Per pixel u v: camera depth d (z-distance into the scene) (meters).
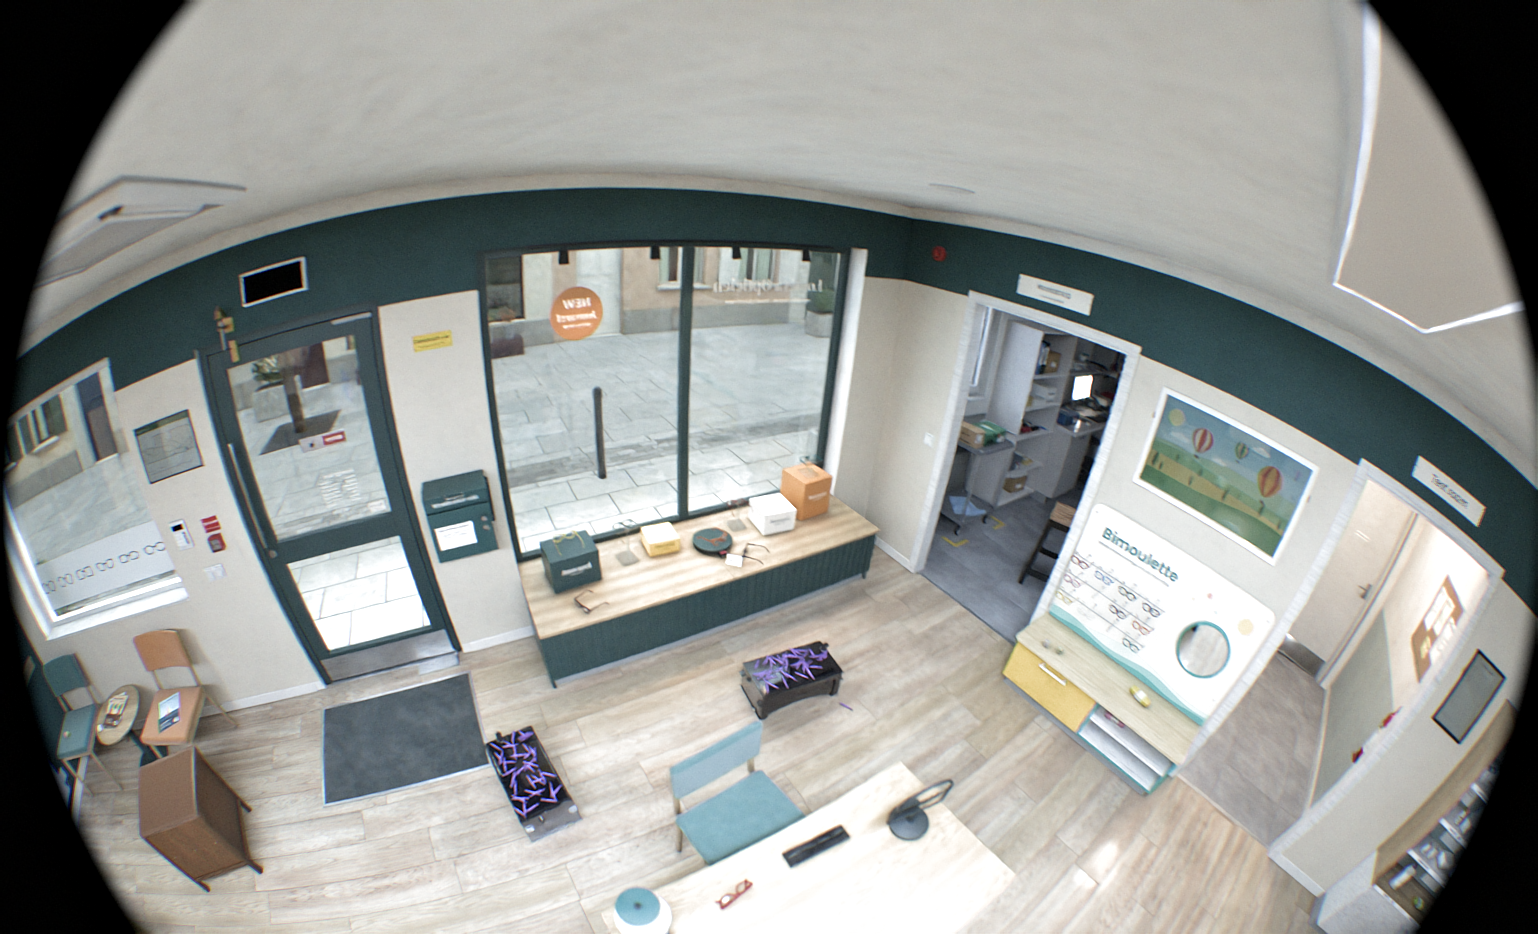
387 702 2.423
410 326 1.976
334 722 2.177
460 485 2.342
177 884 0.773
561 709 2.681
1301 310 1.392
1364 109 0.101
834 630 3.496
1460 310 0.205
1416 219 0.156
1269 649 1.810
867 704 2.947
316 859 1.442
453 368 2.196
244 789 1.539
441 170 1.366
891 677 3.146
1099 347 5.654
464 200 1.849
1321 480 1.511
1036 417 5.211
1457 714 0.683
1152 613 2.421
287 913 1.107
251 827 1.379
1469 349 0.306
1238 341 1.767
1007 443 4.536
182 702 1.417
